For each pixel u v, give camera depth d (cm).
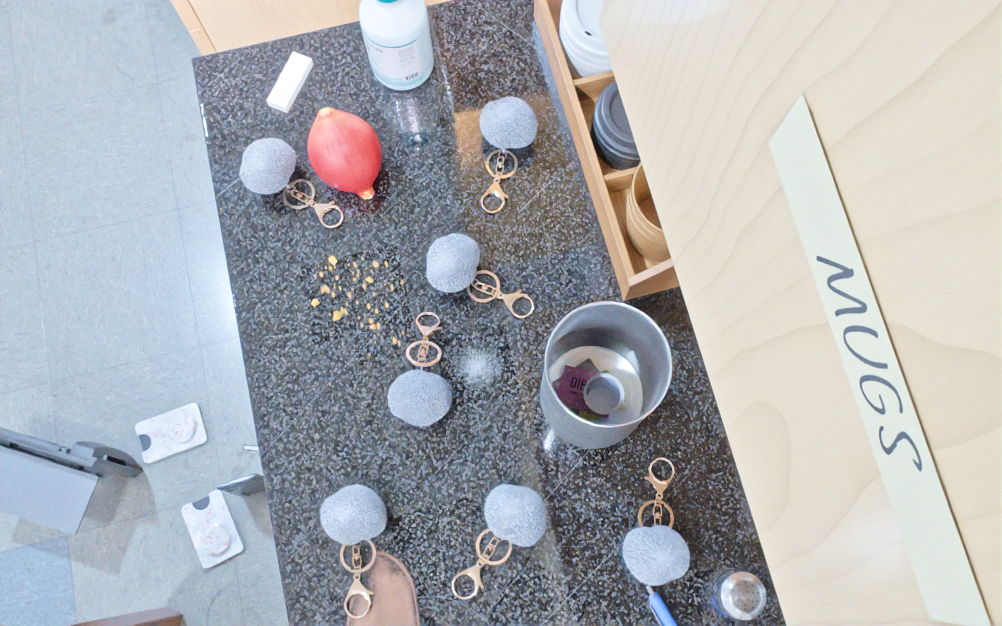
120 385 178.5
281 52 95.1
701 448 83.6
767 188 22.3
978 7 13.0
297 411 84.8
